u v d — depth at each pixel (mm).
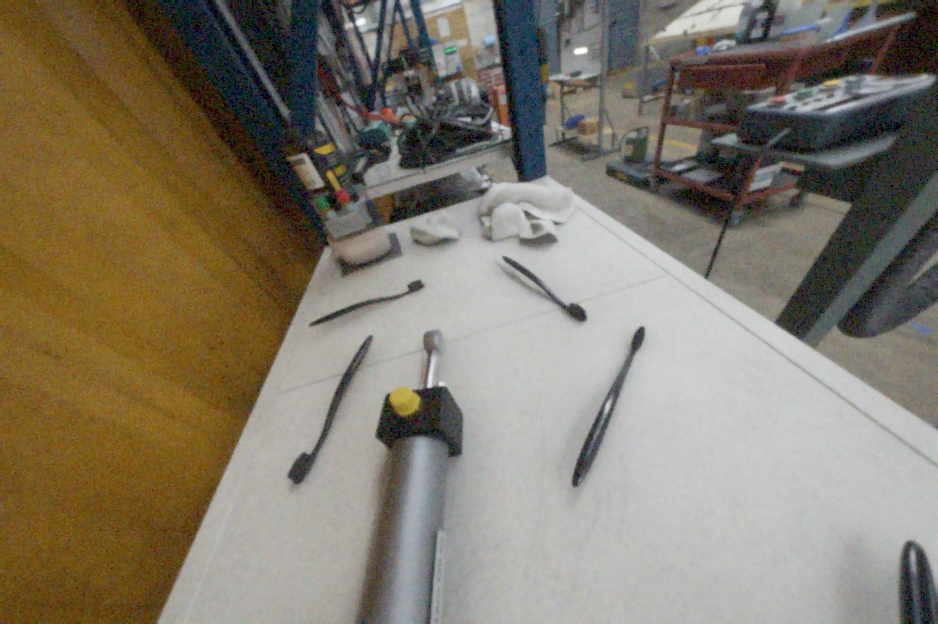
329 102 1250
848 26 1477
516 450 263
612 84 6929
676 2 7425
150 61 519
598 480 232
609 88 6630
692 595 177
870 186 497
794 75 1378
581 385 297
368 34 6706
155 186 450
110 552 306
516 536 217
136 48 499
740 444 228
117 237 397
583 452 229
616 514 214
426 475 218
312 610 212
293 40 523
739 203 1801
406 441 236
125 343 360
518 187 577
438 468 228
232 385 507
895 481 194
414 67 2083
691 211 2163
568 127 3828
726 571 181
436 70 2132
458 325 406
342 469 287
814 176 589
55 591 266
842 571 171
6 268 288
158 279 436
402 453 229
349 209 511
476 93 952
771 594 170
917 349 1114
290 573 232
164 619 228
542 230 502
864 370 1102
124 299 393
